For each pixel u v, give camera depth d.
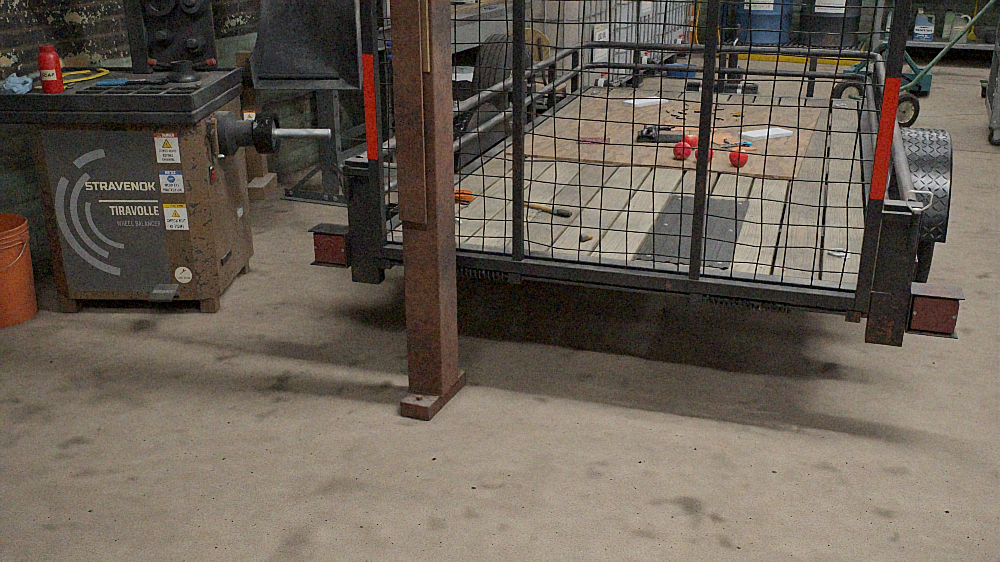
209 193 3.663
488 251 3.092
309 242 4.611
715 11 2.593
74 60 4.180
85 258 3.712
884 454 2.822
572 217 3.428
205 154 3.615
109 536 2.464
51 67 3.503
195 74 3.785
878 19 9.570
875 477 2.709
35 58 3.993
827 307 2.817
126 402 3.129
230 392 3.192
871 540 2.441
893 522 2.512
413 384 3.079
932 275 4.180
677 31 9.613
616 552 2.398
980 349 3.485
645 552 2.398
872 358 3.418
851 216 3.426
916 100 6.805
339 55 4.277
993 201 5.217
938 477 2.708
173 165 3.572
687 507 2.576
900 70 2.500
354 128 6.163
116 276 3.735
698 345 3.523
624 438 2.910
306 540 2.447
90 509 2.575
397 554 2.393
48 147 3.561
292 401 3.133
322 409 3.083
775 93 8.212
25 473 2.739
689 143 4.251
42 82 3.523
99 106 3.456
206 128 3.624
